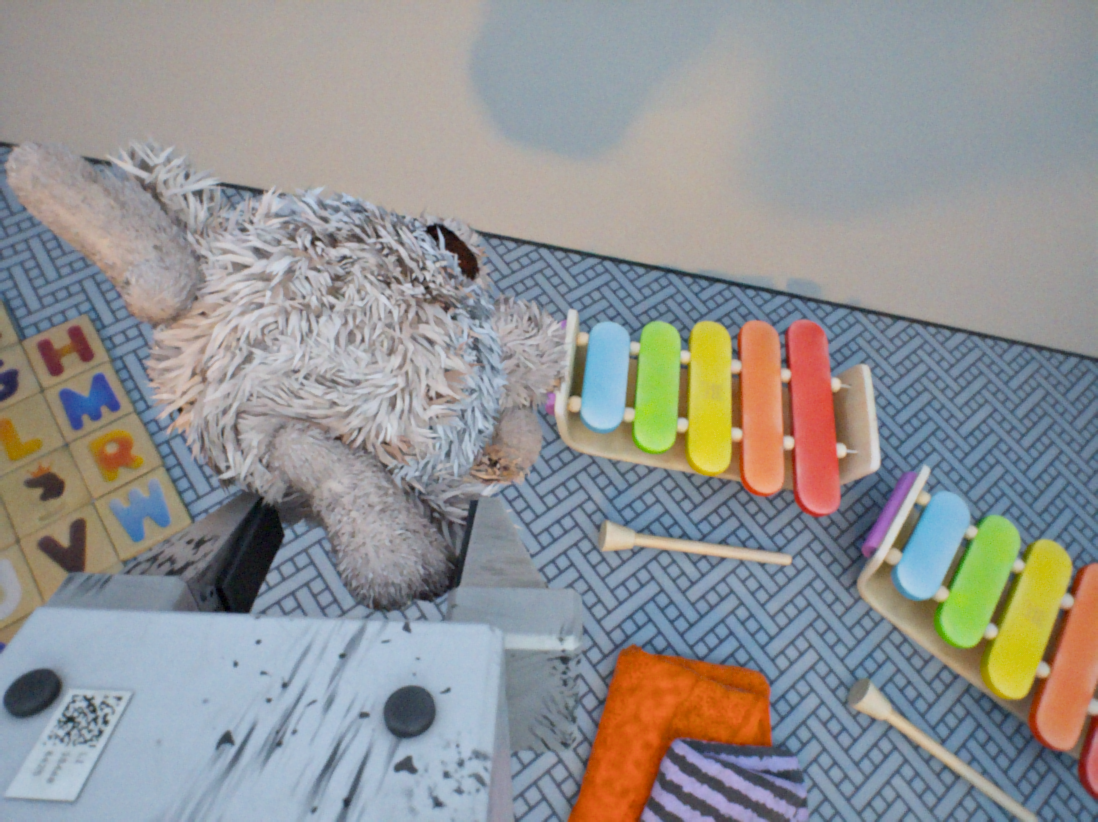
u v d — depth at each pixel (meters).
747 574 0.541
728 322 0.651
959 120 0.479
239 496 0.143
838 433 0.566
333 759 0.074
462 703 0.080
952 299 0.650
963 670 0.520
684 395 0.599
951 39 0.428
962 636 0.482
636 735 0.448
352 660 0.085
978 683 0.517
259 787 0.072
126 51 0.525
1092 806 0.493
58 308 0.566
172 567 0.120
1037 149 0.489
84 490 0.495
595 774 0.445
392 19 0.473
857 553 0.561
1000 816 0.482
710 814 0.417
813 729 0.494
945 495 0.528
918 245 0.594
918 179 0.531
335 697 0.081
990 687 0.473
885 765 0.489
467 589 0.110
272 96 0.547
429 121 0.550
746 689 0.481
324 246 0.135
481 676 0.083
